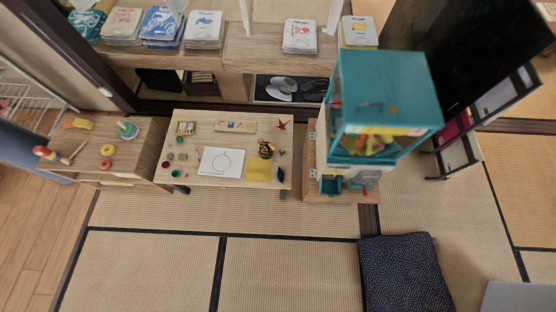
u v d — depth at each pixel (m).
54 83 1.625
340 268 1.481
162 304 1.378
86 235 1.527
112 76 1.634
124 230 1.546
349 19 1.588
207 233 1.550
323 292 1.423
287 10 2.541
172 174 1.290
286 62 1.557
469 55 1.449
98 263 1.461
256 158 1.359
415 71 0.764
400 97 0.717
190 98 2.013
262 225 1.581
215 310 1.371
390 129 0.736
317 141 1.233
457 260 1.518
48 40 1.269
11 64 1.430
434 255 1.468
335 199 1.168
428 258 1.454
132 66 1.656
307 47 1.543
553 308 1.063
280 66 1.593
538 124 1.979
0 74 1.403
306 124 1.930
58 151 1.242
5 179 1.673
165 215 1.594
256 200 1.652
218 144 1.392
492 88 1.298
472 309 1.404
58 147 1.252
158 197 1.645
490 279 1.475
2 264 1.445
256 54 1.578
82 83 1.611
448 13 1.212
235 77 1.724
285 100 2.000
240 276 1.449
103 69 1.551
